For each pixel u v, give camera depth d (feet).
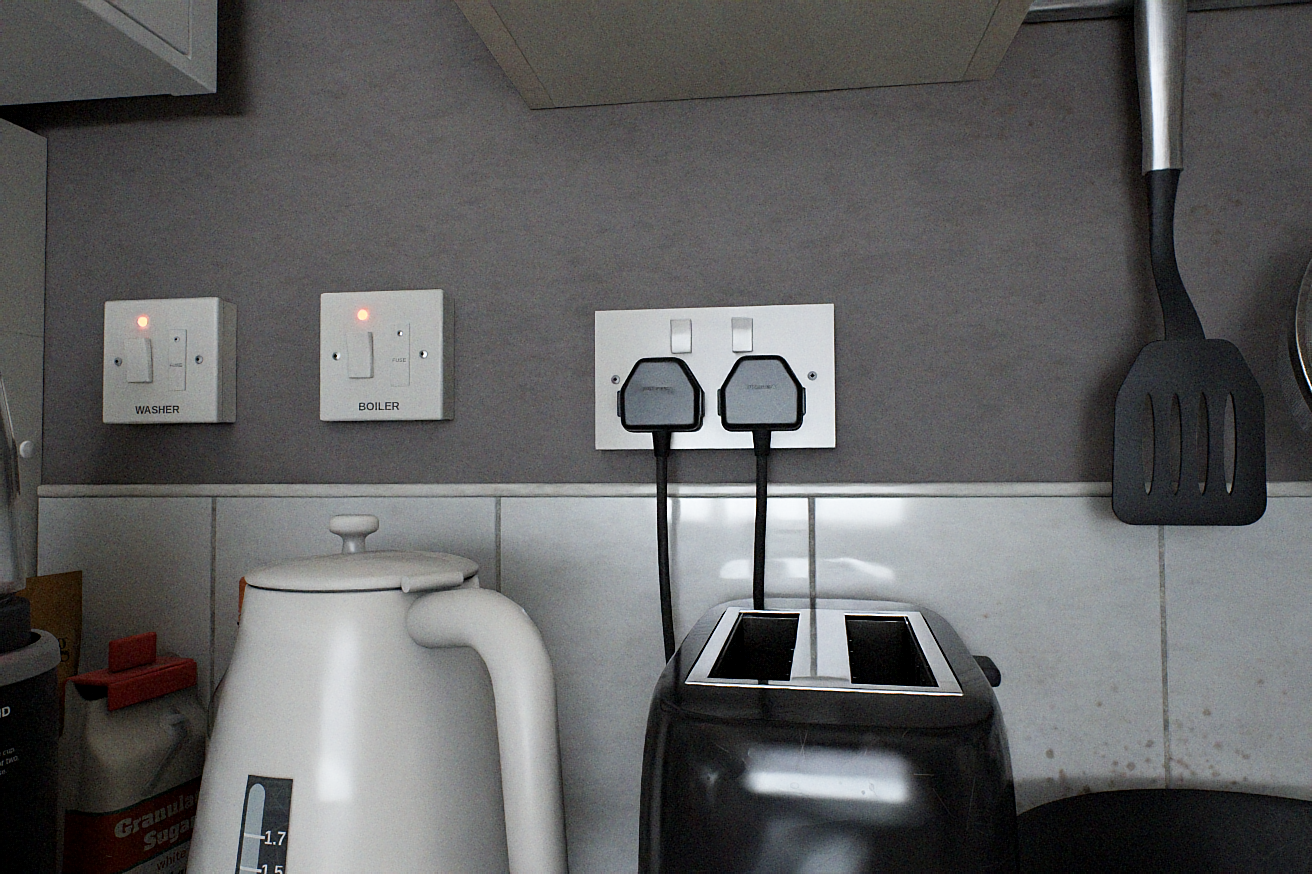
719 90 1.881
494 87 1.999
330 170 2.049
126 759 1.737
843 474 1.860
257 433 2.054
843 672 1.174
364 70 2.045
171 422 2.000
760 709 1.030
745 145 1.913
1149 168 1.655
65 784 1.726
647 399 1.731
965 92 1.850
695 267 1.920
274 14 2.082
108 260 2.124
